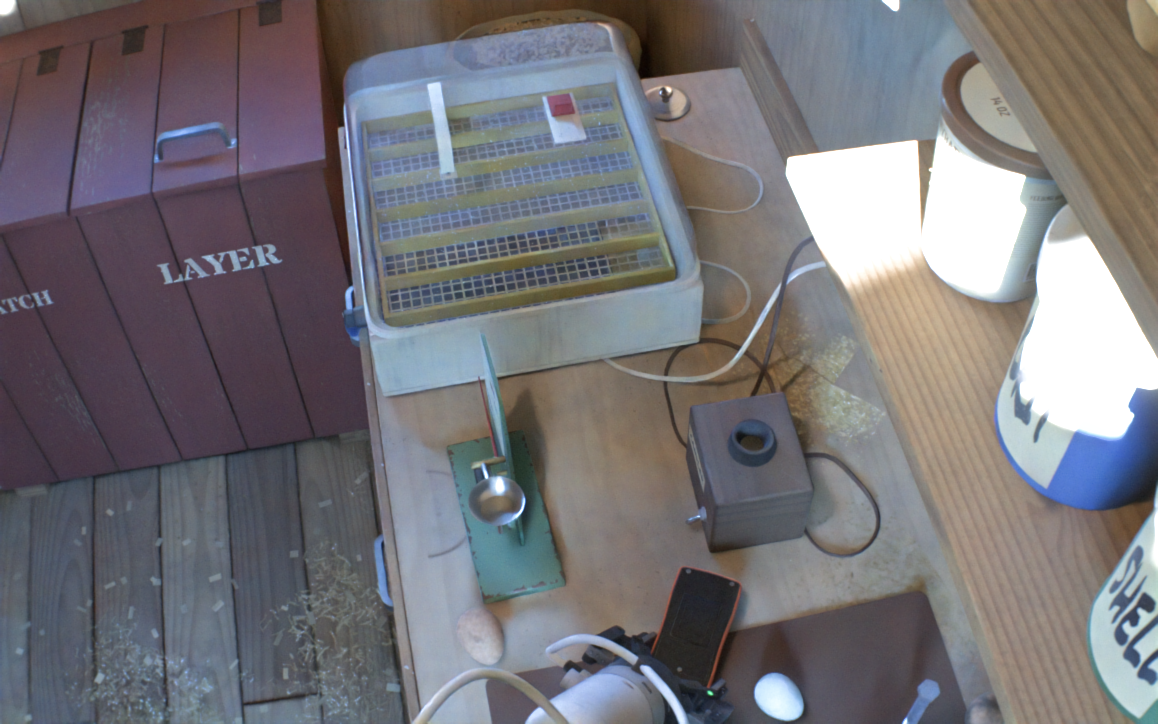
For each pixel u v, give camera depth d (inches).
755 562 49.97
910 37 45.97
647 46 95.76
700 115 66.18
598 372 55.95
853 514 51.19
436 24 90.90
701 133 65.31
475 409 54.87
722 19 72.60
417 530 51.21
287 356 85.87
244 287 79.79
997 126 29.66
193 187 71.21
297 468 95.00
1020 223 30.62
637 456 53.21
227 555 89.82
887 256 34.48
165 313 80.03
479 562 49.73
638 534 50.91
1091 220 18.50
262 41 79.03
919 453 30.49
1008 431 29.98
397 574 49.98
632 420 54.34
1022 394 28.87
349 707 82.49
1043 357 27.46
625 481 52.47
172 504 92.54
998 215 30.67
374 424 54.48
